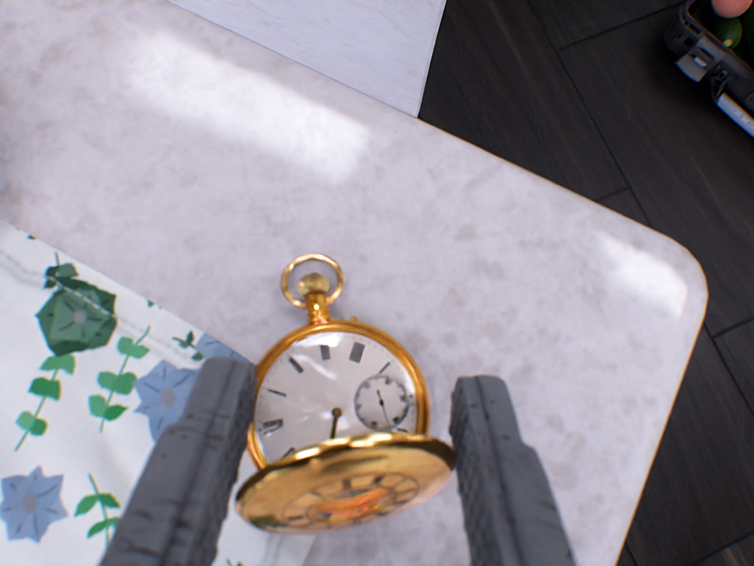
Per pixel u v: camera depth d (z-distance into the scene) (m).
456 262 0.157
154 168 0.158
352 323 0.143
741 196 1.004
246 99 0.164
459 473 0.116
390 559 0.140
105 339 0.147
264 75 0.166
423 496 0.121
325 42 0.477
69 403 0.143
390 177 0.161
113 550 0.078
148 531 0.080
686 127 1.027
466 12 1.054
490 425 0.107
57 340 0.146
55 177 0.156
